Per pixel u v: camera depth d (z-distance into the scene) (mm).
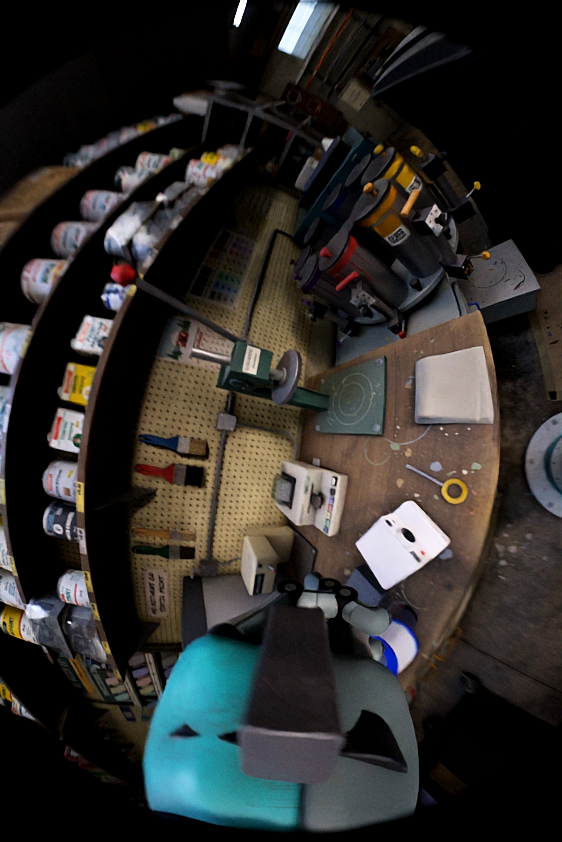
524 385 483
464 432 241
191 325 604
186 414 591
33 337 240
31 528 252
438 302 397
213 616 378
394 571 221
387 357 430
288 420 757
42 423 330
